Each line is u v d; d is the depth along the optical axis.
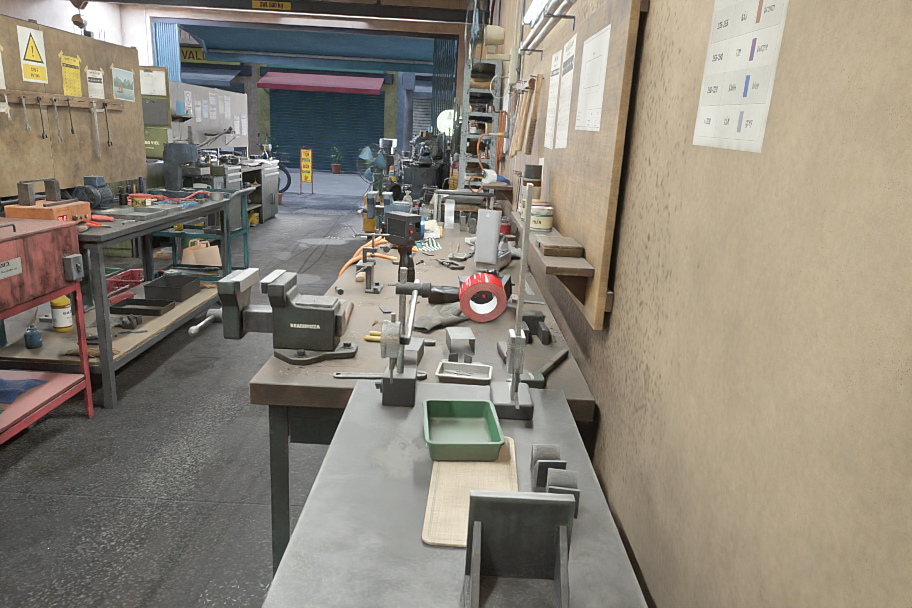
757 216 0.681
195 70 19.185
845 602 0.500
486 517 0.660
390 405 1.114
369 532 0.763
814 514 0.548
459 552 0.736
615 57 1.224
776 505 0.611
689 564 0.815
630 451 1.101
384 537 0.756
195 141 7.172
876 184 0.490
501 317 1.845
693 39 0.902
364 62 11.718
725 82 0.778
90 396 2.931
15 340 3.873
